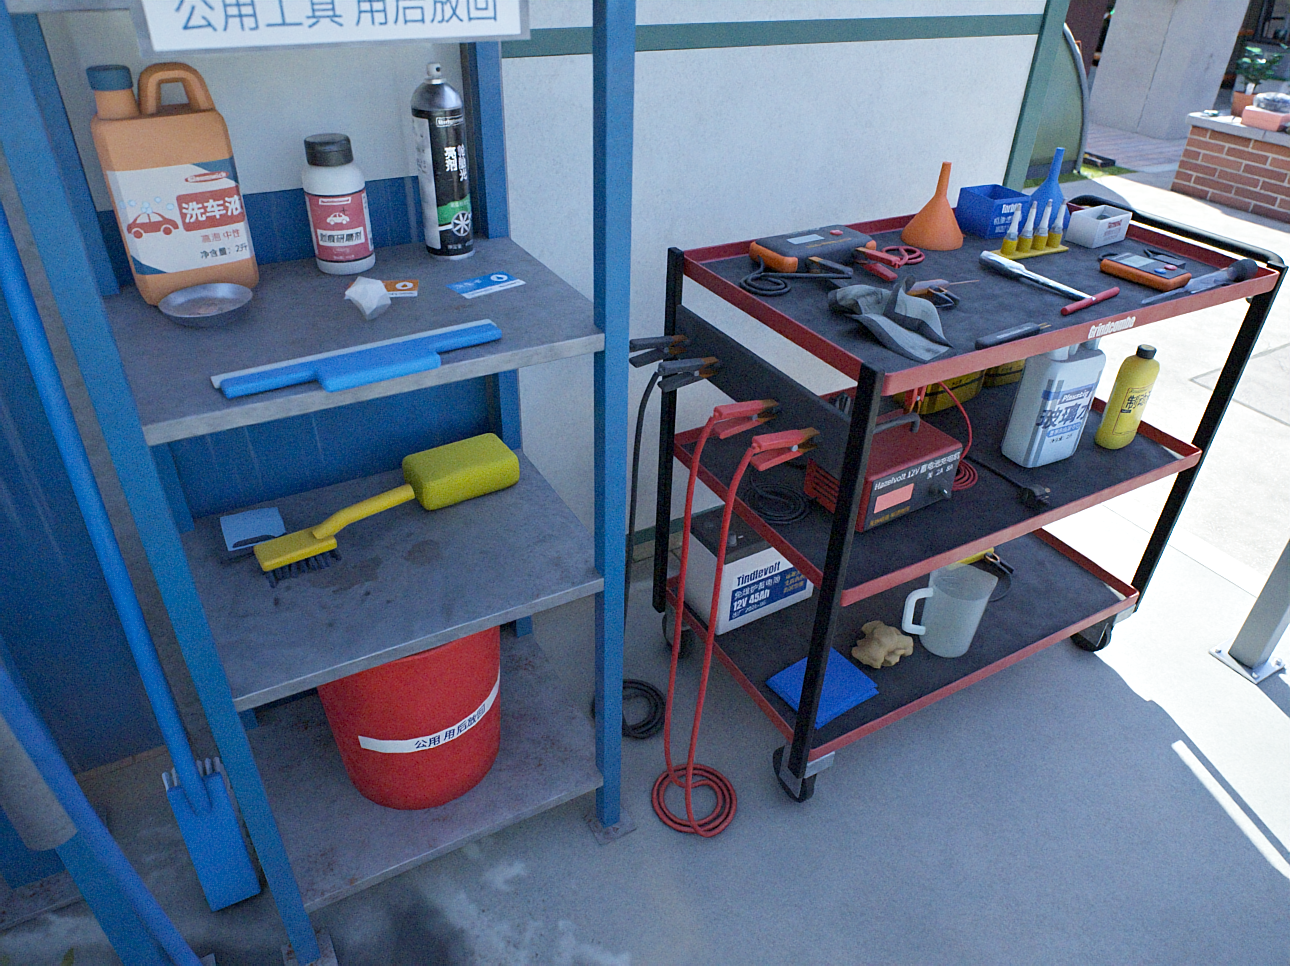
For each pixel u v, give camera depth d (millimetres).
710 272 1326
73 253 702
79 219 1002
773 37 1512
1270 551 2222
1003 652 1663
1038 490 1455
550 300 1074
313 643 1078
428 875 1426
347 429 1379
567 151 1435
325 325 995
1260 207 4788
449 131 1094
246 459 1322
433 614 1127
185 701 1447
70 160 970
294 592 1155
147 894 687
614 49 836
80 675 1363
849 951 1339
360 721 1244
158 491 834
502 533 1275
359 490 1356
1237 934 1372
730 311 1774
